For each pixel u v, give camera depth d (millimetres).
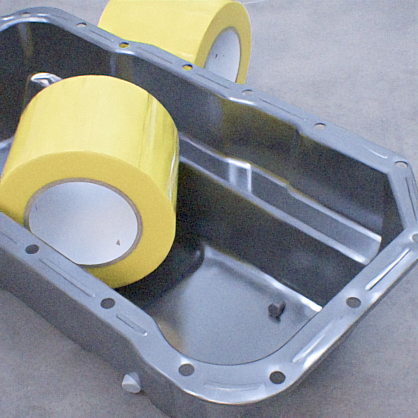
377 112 826
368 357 607
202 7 731
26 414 581
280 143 639
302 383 592
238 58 801
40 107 618
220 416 501
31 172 568
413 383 589
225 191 660
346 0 993
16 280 627
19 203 585
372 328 626
